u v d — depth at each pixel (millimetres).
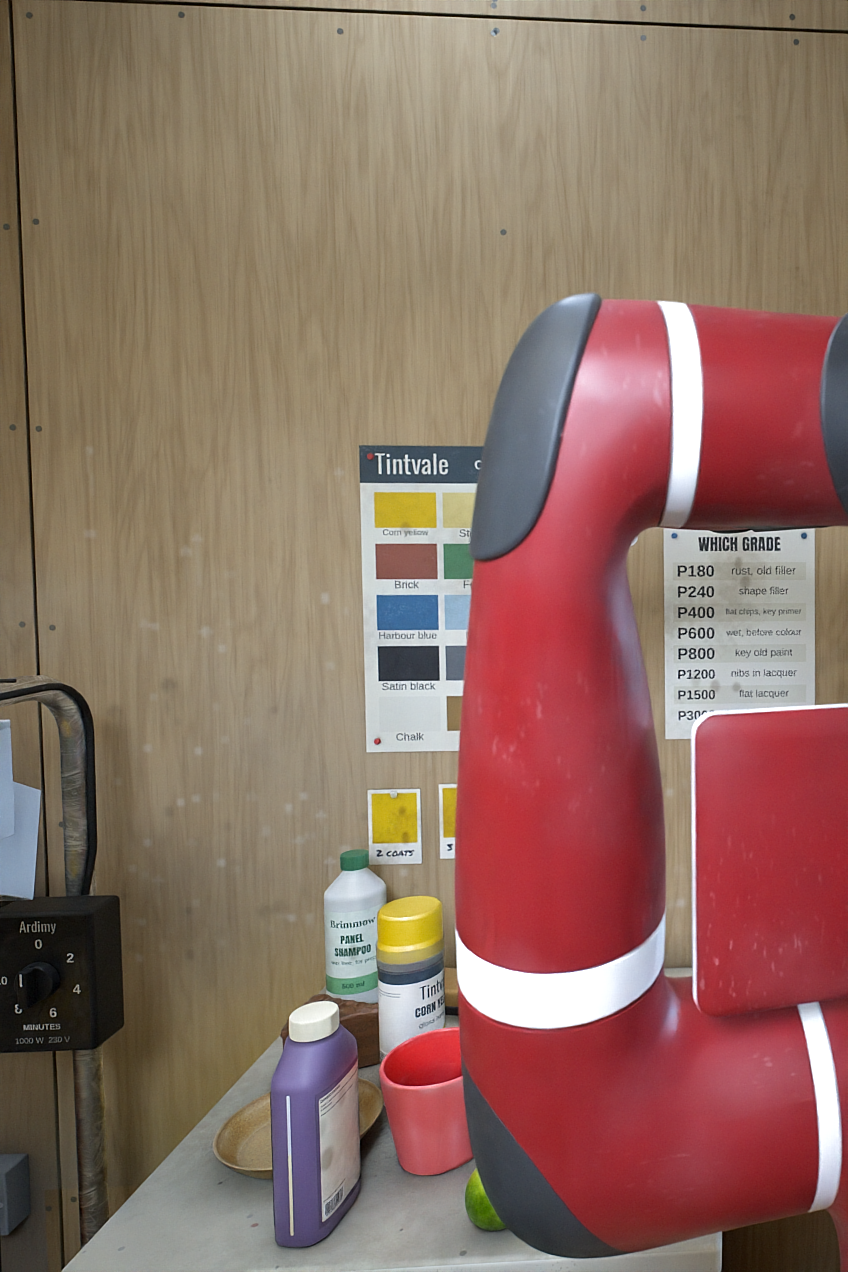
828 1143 495
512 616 390
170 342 1211
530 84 1231
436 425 1242
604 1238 470
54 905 1023
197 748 1237
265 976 1257
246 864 1249
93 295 1201
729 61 1250
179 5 1194
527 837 414
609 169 1244
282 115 1209
